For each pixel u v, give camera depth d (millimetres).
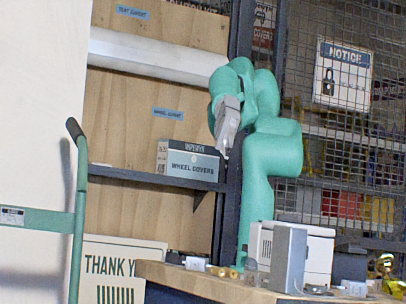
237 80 2630
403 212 4774
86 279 3782
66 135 2616
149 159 3970
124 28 3902
